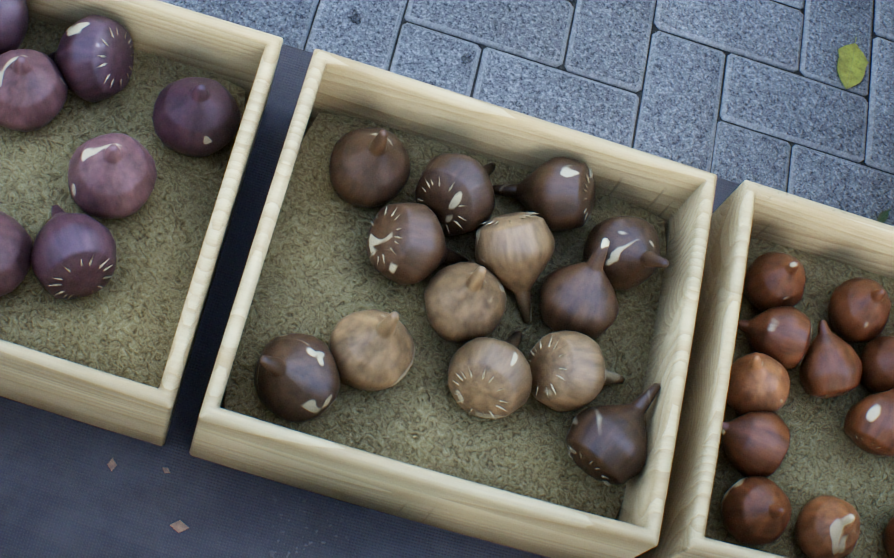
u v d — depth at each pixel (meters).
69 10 0.864
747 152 1.905
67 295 0.780
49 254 0.763
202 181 0.853
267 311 0.823
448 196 0.838
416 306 0.841
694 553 0.761
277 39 0.852
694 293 0.831
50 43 0.874
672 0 2.000
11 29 0.827
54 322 0.788
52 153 0.836
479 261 0.839
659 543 0.803
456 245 0.866
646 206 0.911
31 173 0.826
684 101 1.923
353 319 0.793
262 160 0.906
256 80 0.838
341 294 0.835
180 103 0.826
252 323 0.818
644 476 0.790
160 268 0.819
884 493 0.845
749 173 1.890
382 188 0.840
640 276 0.848
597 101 1.891
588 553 0.794
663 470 0.773
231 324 0.762
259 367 0.774
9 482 0.772
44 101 0.817
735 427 0.816
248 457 0.777
